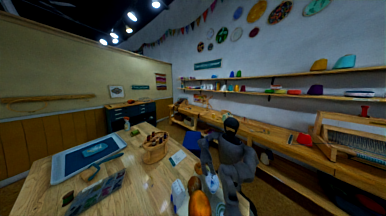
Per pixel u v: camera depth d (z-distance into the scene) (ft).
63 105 6.607
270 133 5.096
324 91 4.963
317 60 4.640
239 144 2.379
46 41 6.167
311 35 5.025
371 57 4.445
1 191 5.904
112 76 7.837
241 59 6.639
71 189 2.540
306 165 5.657
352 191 4.668
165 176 2.481
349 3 4.607
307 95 4.807
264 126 5.504
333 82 4.832
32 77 5.998
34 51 5.992
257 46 6.083
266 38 5.837
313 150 4.260
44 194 2.558
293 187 4.569
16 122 5.919
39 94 6.144
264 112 6.207
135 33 16.938
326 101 4.973
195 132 7.233
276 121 5.954
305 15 5.077
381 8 4.350
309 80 5.126
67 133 6.850
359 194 4.312
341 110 4.836
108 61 7.644
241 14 6.501
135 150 3.351
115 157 3.055
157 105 10.943
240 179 1.644
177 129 9.521
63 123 6.692
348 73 4.661
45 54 6.155
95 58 7.221
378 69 4.326
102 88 7.532
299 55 5.218
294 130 5.623
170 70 11.947
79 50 6.798
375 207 4.105
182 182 2.348
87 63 7.008
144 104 8.569
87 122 7.276
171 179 2.413
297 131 5.572
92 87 7.217
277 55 5.617
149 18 12.965
